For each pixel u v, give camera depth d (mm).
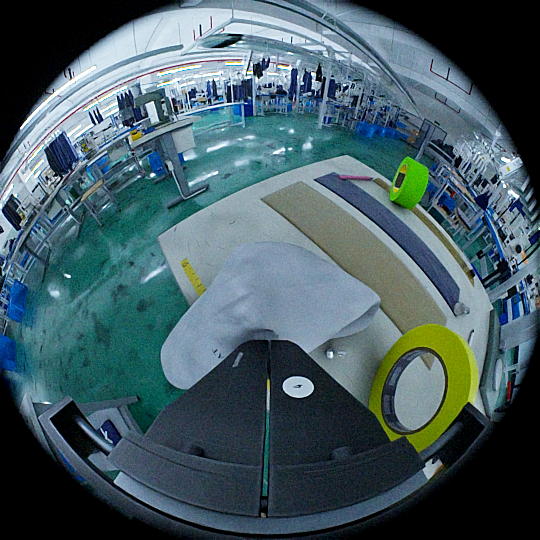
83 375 595
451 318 157
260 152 1976
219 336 95
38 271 1033
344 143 2512
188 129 973
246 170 1691
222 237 228
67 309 837
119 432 354
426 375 123
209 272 201
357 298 124
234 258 112
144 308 918
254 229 235
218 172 1686
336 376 142
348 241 225
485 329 124
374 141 3153
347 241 225
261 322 83
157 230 1251
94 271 1050
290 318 105
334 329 117
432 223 269
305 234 230
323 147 2221
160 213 1361
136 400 588
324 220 245
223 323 94
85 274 1032
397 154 2880
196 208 1367
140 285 999
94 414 358
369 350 153
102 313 871
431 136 3713
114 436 318
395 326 164
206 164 1821
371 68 2197
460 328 145
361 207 268
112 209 1493
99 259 1115
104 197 1703
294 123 3149
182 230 236
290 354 73
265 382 54
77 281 991
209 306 108
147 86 2925
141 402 617
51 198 689
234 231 233
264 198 269
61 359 585
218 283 111
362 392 130
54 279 983
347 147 2383
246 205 261
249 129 2702
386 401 101
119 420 397
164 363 152
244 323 85
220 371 60
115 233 1269
